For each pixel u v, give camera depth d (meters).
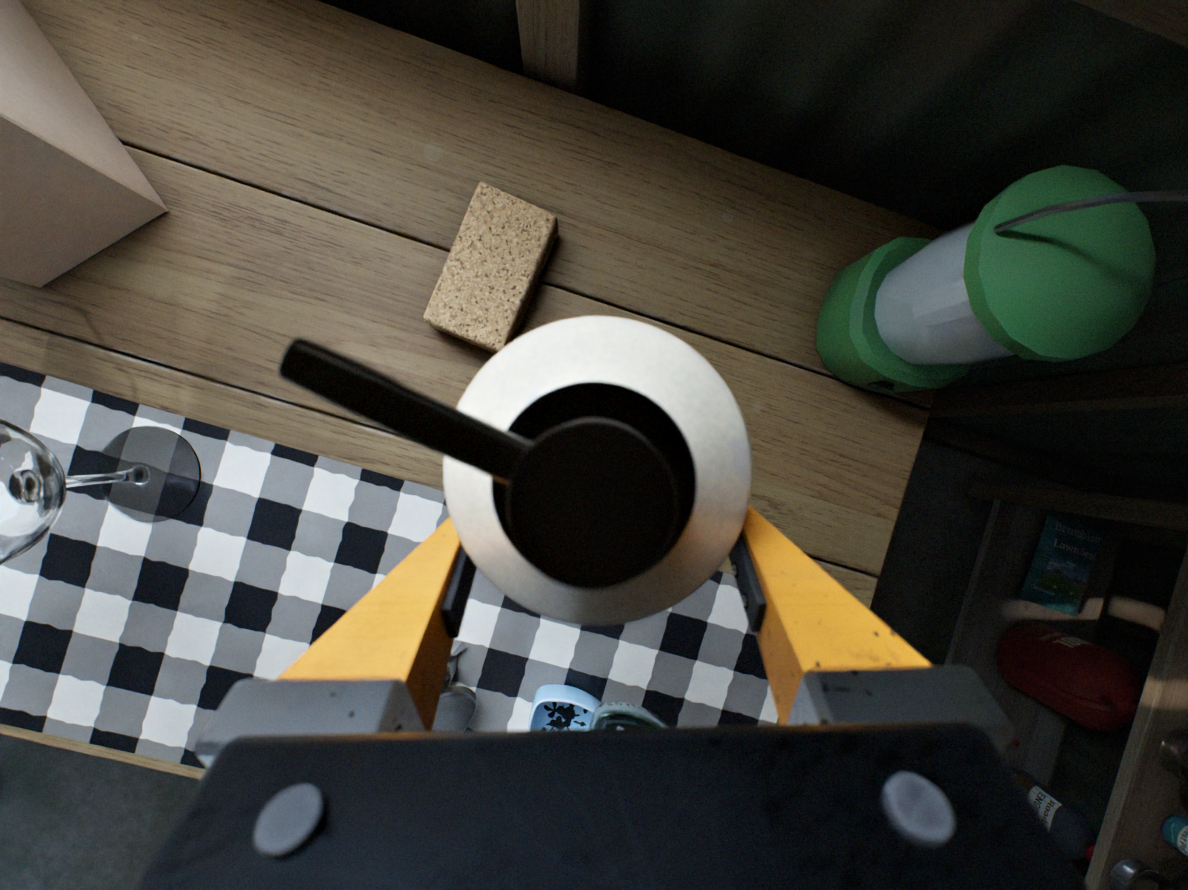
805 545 0.414
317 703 0.077
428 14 0.434
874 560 0.420
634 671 0.404
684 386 0.099
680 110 0.462
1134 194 0.200
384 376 0.058
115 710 0.373
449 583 0.107
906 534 1.351
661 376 0.097
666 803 0.052
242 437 0.375
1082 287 0.236
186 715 0.377
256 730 0.074
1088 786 1.247
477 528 0.101
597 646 0.401
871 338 0.352
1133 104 0.337
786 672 0.091
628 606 0.103
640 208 0.396
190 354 0.371
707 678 0.409
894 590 1.352
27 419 0.362
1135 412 0.849
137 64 0.363
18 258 0.331
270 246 0.374
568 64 0.375
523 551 0.053
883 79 0.376
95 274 0.365
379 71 0.377
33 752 1.185
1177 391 0.619
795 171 0.513
